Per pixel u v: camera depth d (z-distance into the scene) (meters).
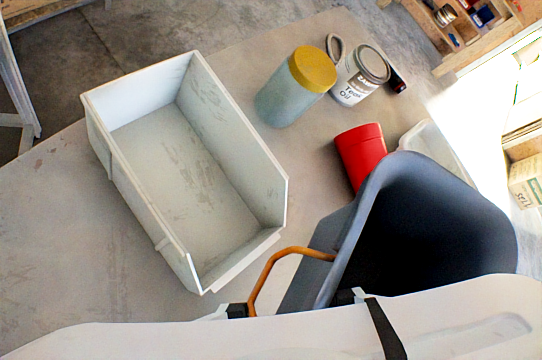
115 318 0.329
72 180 0.355
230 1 1.756
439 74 2.577
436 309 0.094
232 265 0.365
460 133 2.517
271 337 0.097
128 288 0.347
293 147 0.524
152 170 0.403
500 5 1.915
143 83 0.340
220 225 0.422
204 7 1.649
